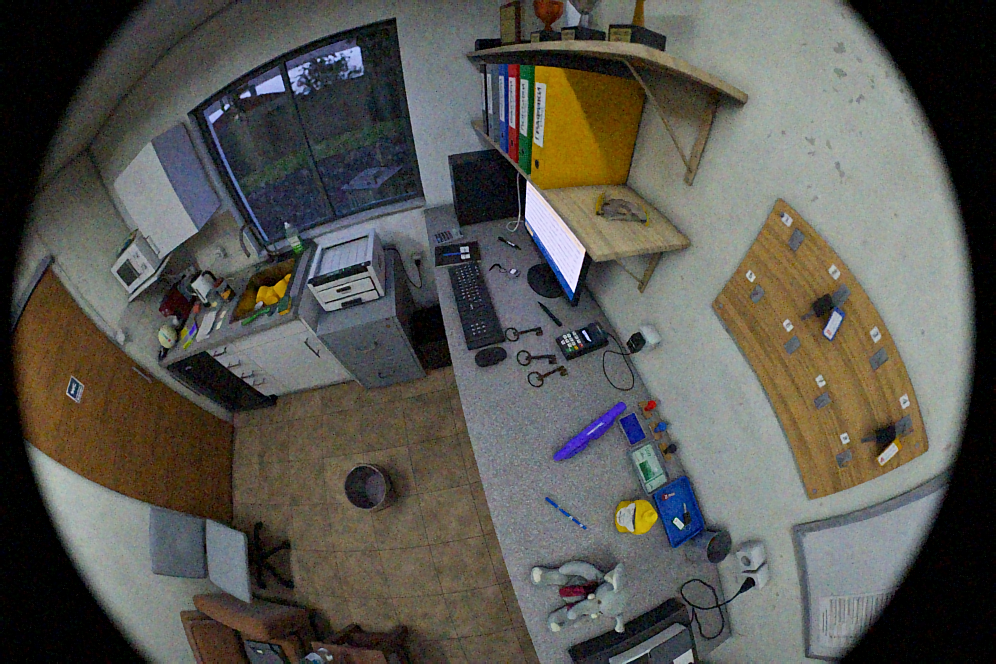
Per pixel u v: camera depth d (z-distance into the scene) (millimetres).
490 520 1351
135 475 448
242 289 1248
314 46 636
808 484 232
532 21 707
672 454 715
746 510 402
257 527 1124
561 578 504
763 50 131
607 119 517
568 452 660
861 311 149
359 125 7122
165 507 578
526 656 790
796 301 285
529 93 516
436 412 1758
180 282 1062
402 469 1531
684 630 274
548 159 585
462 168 1151
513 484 708
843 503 133
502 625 941
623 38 262
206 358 1090
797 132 174
